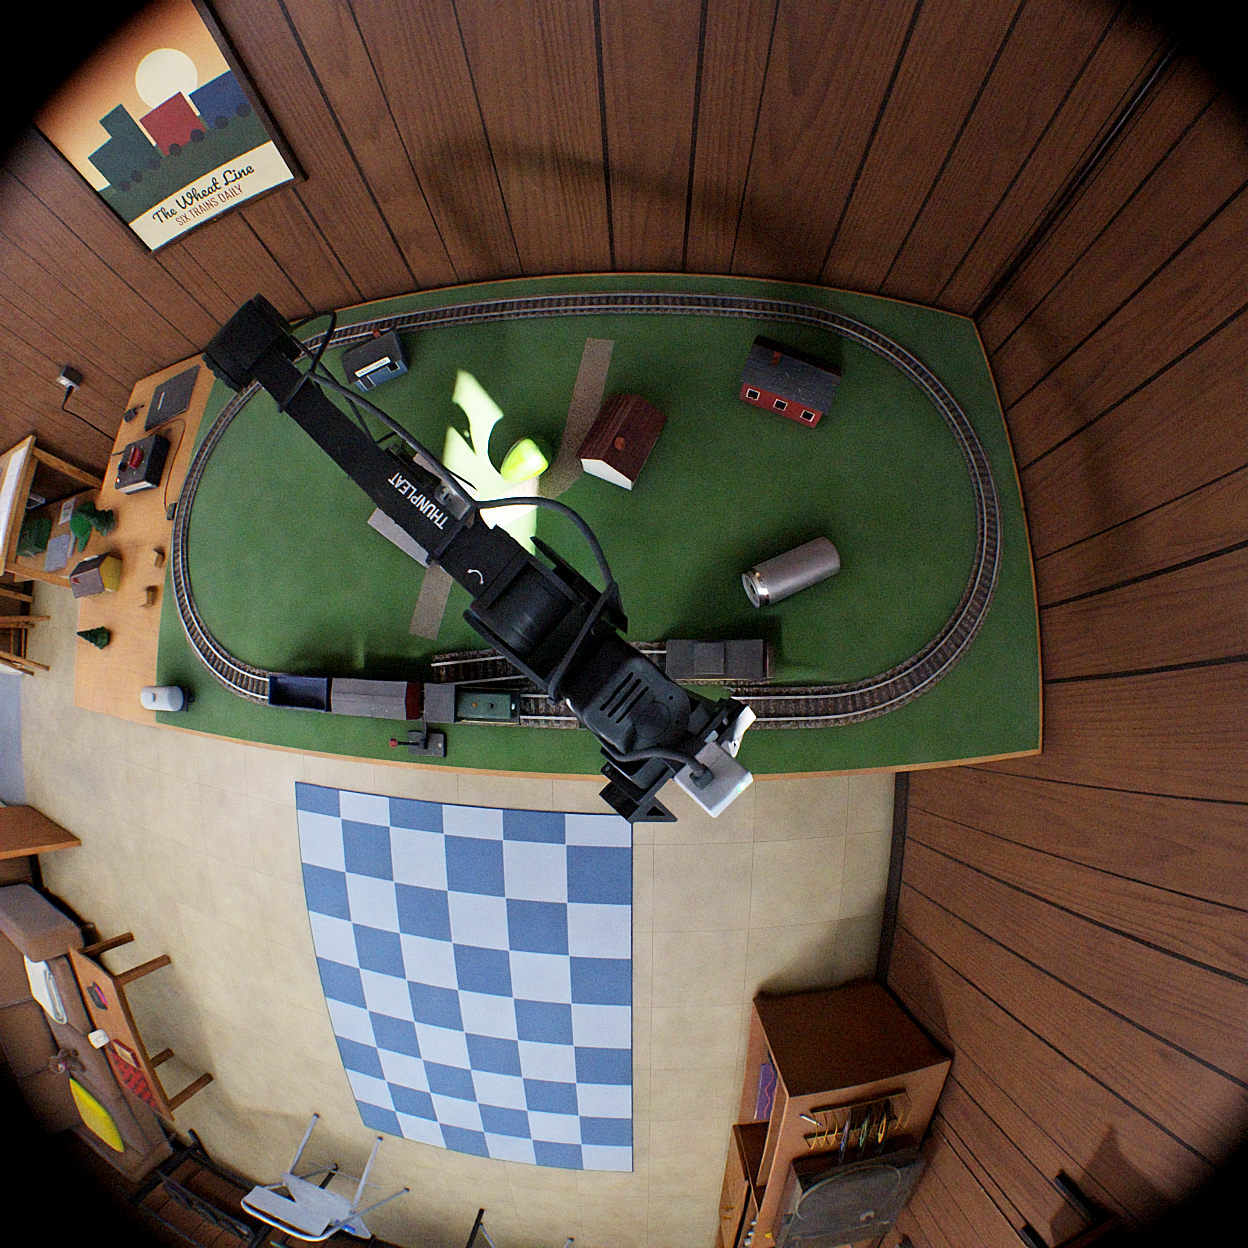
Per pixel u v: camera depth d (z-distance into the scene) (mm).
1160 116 224
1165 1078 272
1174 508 522
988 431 960
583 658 367
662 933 1524
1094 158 417
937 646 883
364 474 361
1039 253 710
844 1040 1108
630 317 987
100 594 889
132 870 1481
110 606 899
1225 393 361
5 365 580
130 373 973
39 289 449
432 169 674
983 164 566
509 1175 1317
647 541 917
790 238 892
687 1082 1426
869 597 905
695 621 898
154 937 1432
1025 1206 355
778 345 878
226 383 354
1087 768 733
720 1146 1364
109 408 1094
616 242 933
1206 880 378
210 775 1572
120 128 246
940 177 635
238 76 295
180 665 880
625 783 440
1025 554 920
